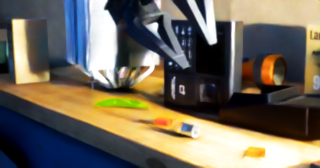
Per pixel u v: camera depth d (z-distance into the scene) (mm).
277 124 580
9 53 942
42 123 753
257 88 856
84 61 808
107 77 883
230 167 486
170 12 1160
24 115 800
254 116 600
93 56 796
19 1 1782
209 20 518
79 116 681
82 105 744
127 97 795
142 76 843
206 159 509
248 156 517
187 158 513
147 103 753
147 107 708
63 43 1572
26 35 904
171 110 710
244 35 997
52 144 762
